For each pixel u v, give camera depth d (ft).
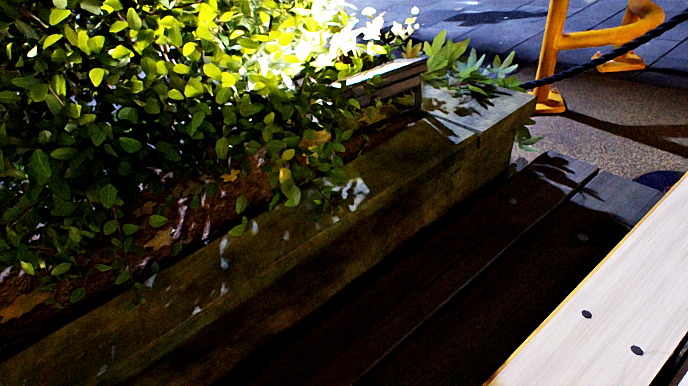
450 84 2.731
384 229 2.316
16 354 1.685
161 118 1.172
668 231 1.112
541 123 5.734
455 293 2.120
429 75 3.047
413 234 2.596
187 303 1.663
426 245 2.452
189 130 1.518
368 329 2.045
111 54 1.215
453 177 2.527
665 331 0.890
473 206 2.662
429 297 2.127
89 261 2.148
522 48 8.364
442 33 3.267
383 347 1.944
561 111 5.813
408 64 2.222
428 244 2.455
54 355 1.587
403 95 2.349
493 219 2.510
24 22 1.449
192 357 1.822
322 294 2.254
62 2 1.067
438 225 2.776
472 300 2.055
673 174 4.152
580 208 2.426
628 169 4.510
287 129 1.833
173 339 1.576
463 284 2.149
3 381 1.533
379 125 2.658
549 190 2.619
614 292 0.996
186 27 1.791
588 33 5.190
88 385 1.437
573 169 2.742
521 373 0.884
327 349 2.003
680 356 2.654
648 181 4.146
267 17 1.780
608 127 5.280
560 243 2.236
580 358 0.882
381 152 2.344
